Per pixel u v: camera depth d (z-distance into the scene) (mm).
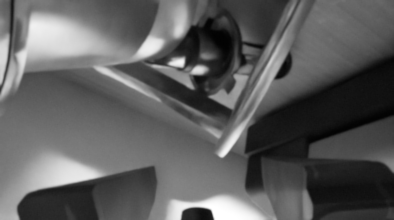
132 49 157
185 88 200
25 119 293
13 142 286
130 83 189
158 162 347
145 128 344
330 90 260
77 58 144
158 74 199
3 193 279
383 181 138
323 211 132
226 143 161
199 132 362
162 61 196
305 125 270
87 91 321
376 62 239
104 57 153
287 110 289
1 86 112
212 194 373
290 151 281
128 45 153
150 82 191
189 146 366
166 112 337
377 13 205
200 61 201
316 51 238
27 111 294
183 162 360
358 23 213
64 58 140
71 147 308
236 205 386
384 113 234
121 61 166
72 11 125
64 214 150
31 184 289
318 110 264
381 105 227
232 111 203
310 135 272
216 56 204
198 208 128
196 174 366
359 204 131
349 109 242
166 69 279
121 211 173
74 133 311
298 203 156
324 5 205
